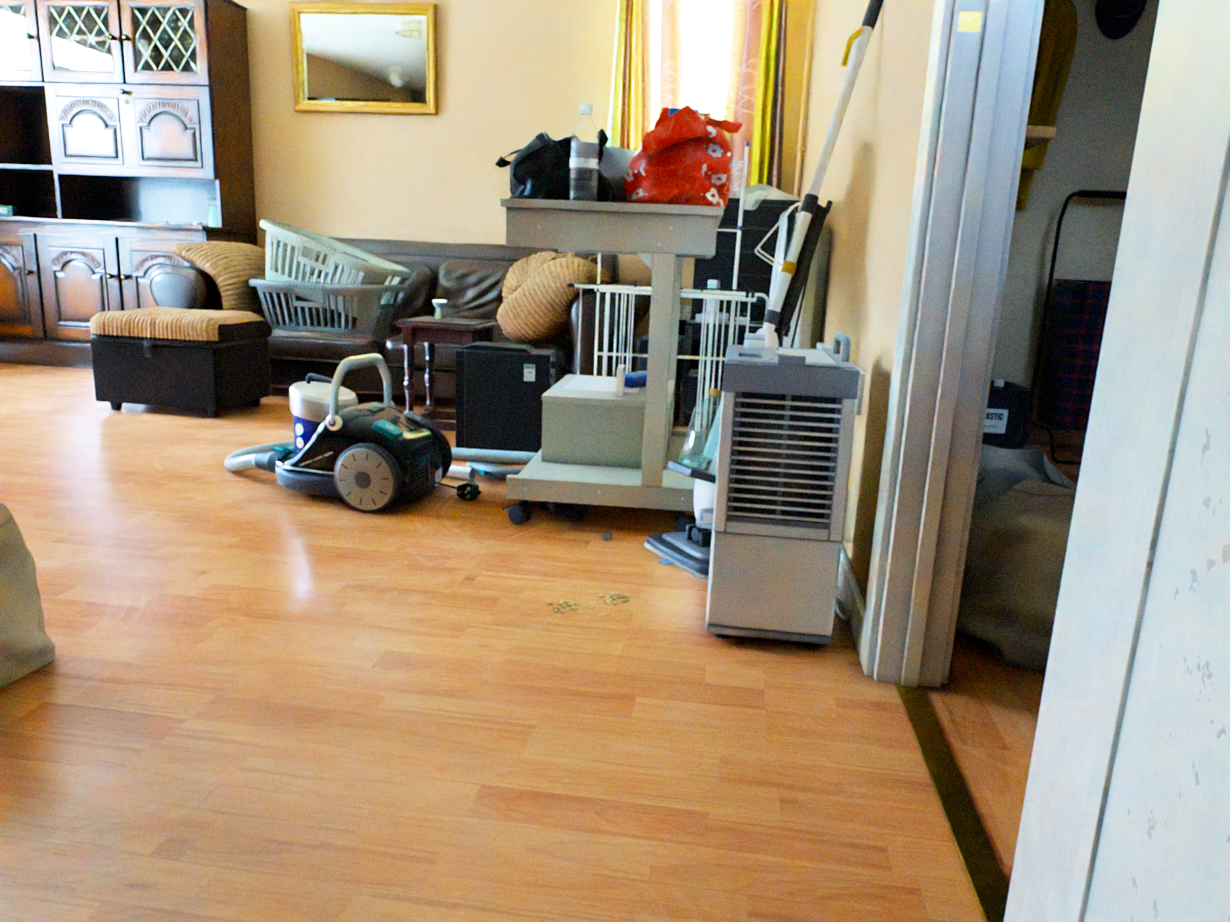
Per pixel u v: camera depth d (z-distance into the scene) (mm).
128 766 1045
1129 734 387
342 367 2096
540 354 2653
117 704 1183
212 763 1058
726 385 1370
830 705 1271
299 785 1023
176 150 4060
